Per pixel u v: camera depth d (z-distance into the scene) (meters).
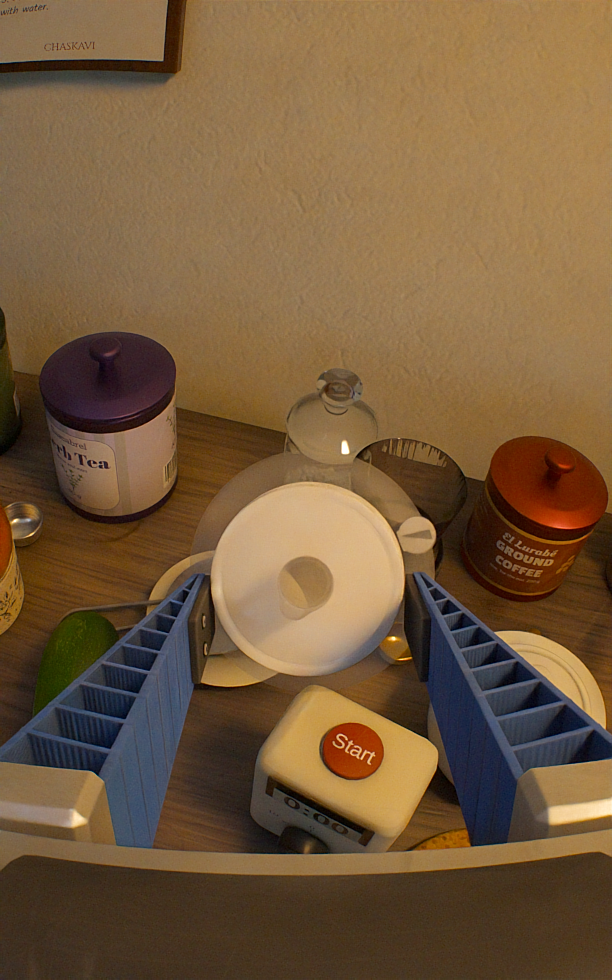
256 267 0.550
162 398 0.498
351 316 0.563
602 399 0.560
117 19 0.407
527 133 0.426
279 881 0.050
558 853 0.067
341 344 0.584
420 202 0.482
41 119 0.486
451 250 0.503
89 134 0.491
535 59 0.387
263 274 0.553
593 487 0.508
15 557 0.472
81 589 0.515
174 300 0.588
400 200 0.485
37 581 0.514
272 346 0.601
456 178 0.463
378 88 0.429
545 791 0.082
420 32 0.393
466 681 0.126
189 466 0.607
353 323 0.567
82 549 0.539
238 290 0.569
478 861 0.068
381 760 0.342
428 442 0.636
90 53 0.430
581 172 0.435
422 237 0.501
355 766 0.339
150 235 0.548
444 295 0.531
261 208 0.513
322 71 0.427
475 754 0.117
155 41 0.418
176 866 0.067
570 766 0.087
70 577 0.521
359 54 0.413
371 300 0.549
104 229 0.551
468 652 0.140
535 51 0.382
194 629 0.165
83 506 0.548
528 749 0.101
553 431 0.595
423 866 0.068
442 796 0.440
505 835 0.094
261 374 0.624
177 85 0.452
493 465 0.516
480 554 0.542
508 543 0.512
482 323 0.540
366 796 0.333
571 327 0.522
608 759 0.087
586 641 0.530
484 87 0.411
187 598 0.174
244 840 0.408
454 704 0.136
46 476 0.582
